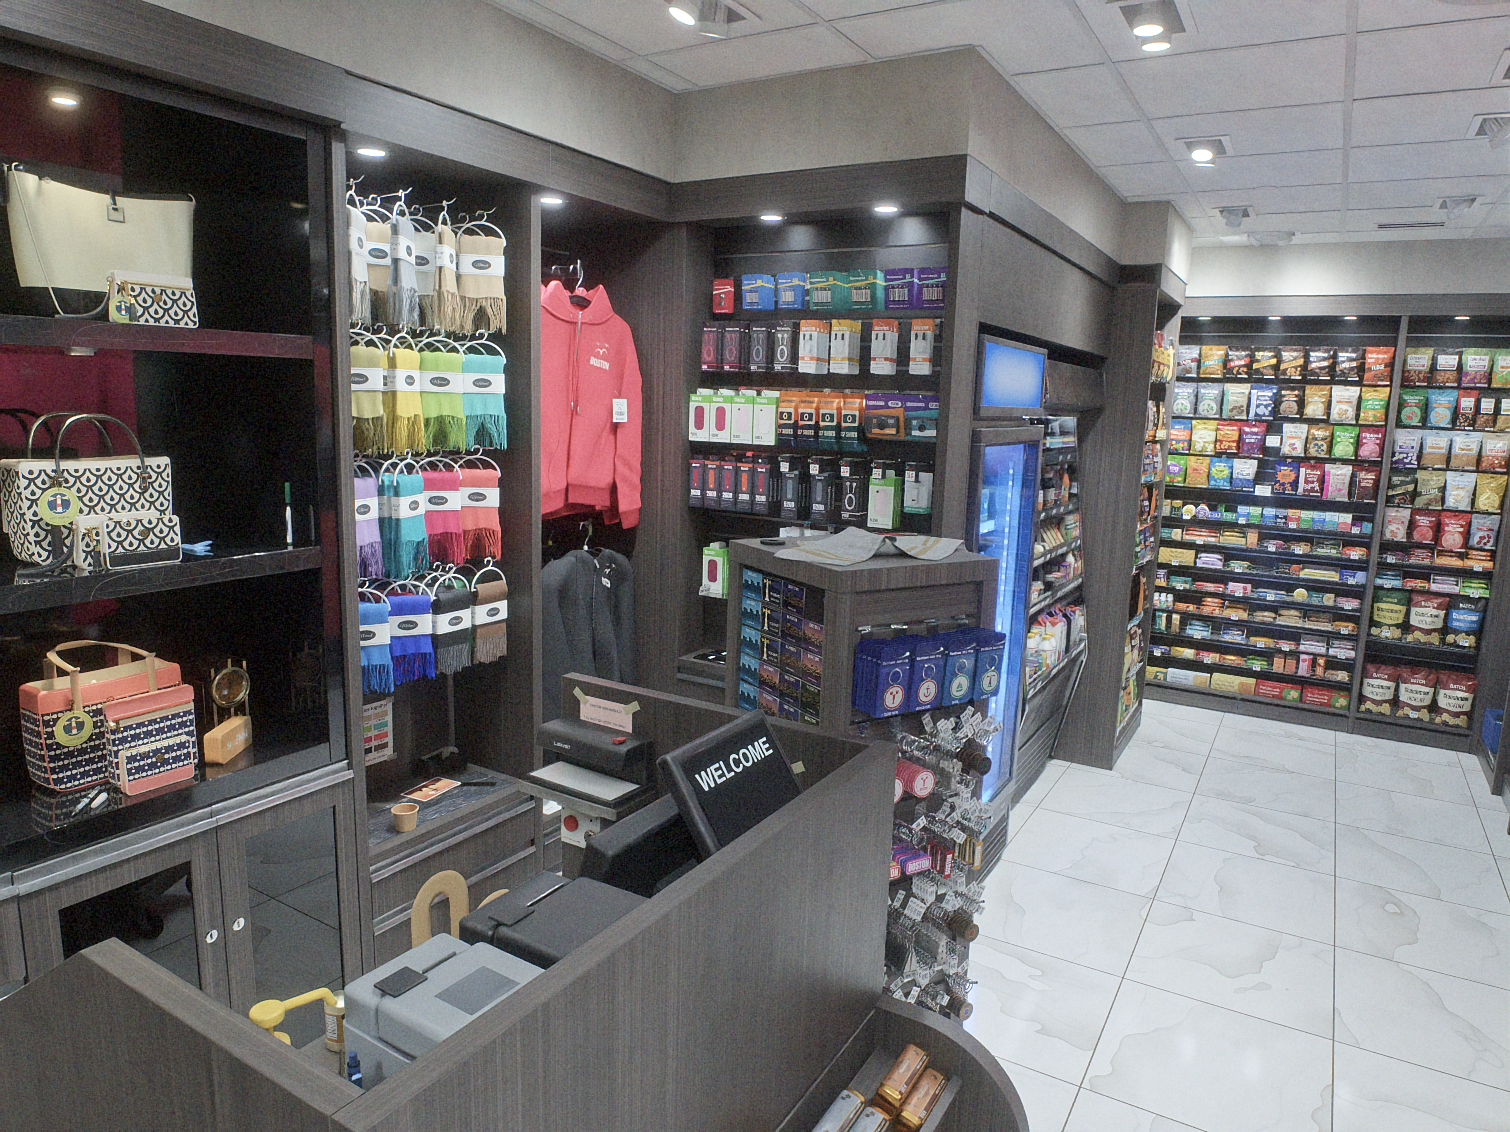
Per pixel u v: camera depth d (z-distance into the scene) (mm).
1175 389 6064
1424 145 3415
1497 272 5025
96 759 2083
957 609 1633
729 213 3143
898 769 1570
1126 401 4730
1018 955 3273
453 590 2790
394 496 2556
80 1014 818
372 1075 888
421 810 2813
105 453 2249
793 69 2924
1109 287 4590
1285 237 5175
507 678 3046
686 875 980
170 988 759
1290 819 4442
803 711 1604
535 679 2997
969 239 2866
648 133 3088
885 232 3094
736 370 3295
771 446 3407
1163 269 4608
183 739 2118
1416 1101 2587
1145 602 5484
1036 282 3520
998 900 3640
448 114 2428
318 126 2181
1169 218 4560
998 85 2883
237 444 2441
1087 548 4915
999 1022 2907
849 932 1305
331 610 2360
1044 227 3470
